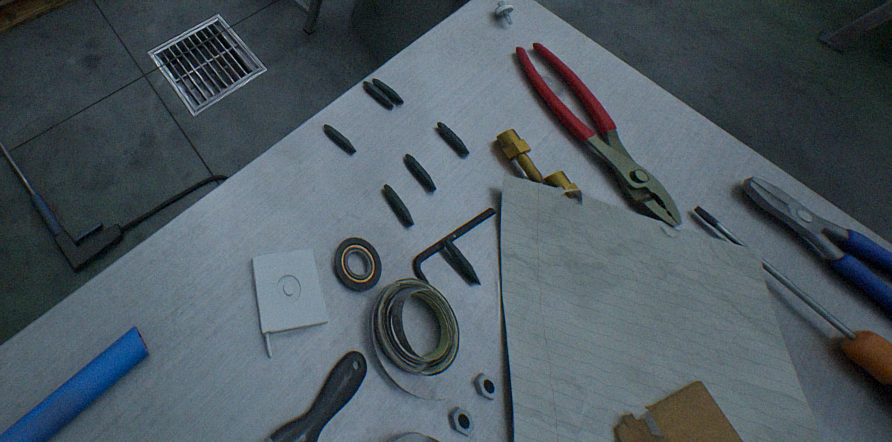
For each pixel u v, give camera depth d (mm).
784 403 321
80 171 1263
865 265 386
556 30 540
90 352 324
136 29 1591
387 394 317
